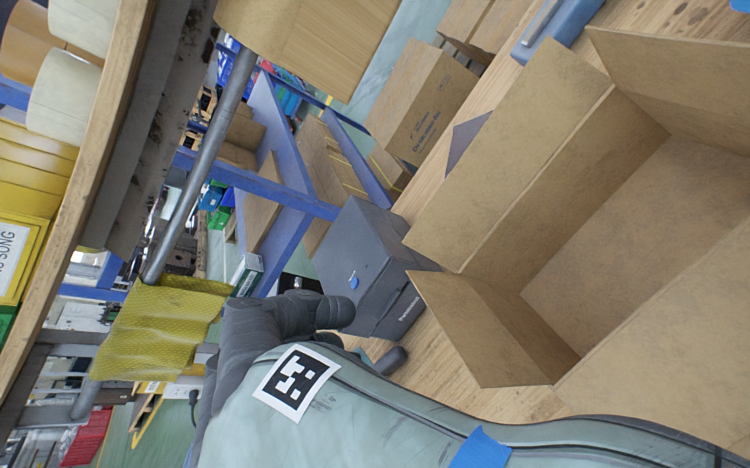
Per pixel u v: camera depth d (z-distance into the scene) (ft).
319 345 0.339
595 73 1.574
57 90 1.564
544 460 0.231
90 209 2.485
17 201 1.769
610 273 1.837
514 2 5.203
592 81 1.585
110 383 20.063
